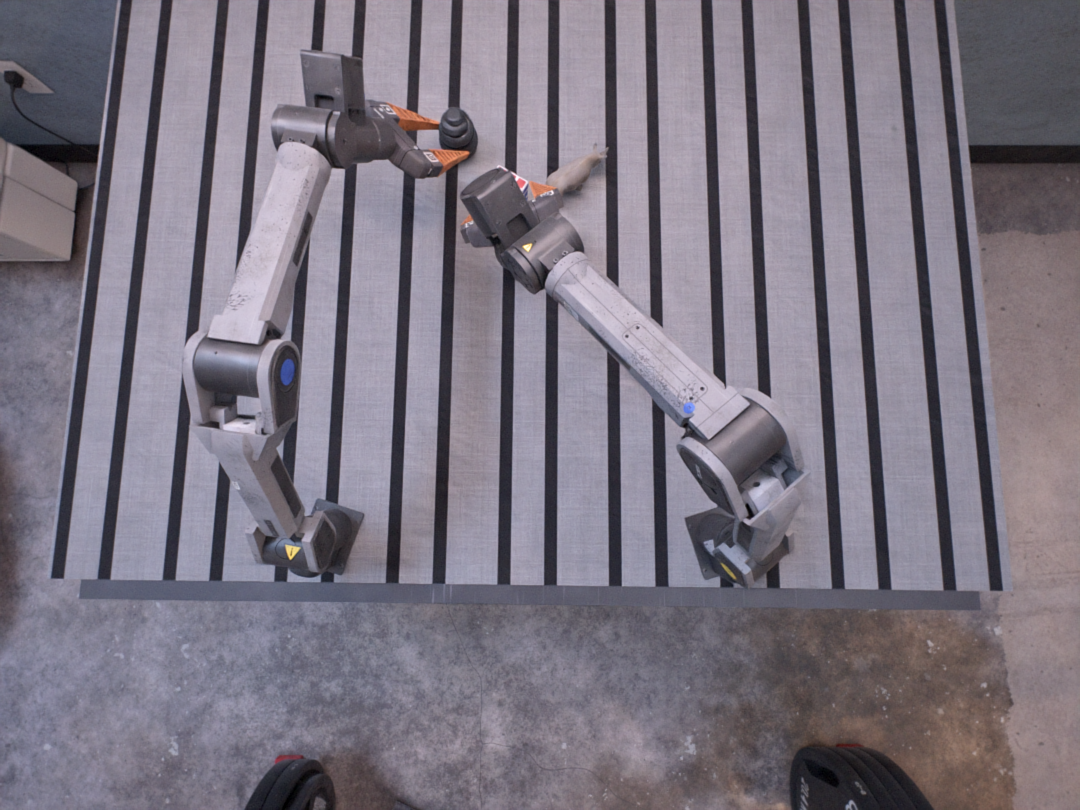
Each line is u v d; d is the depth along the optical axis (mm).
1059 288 1682
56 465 1605
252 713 1517
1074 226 1708
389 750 1505
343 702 1521
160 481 765
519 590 750
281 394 461
